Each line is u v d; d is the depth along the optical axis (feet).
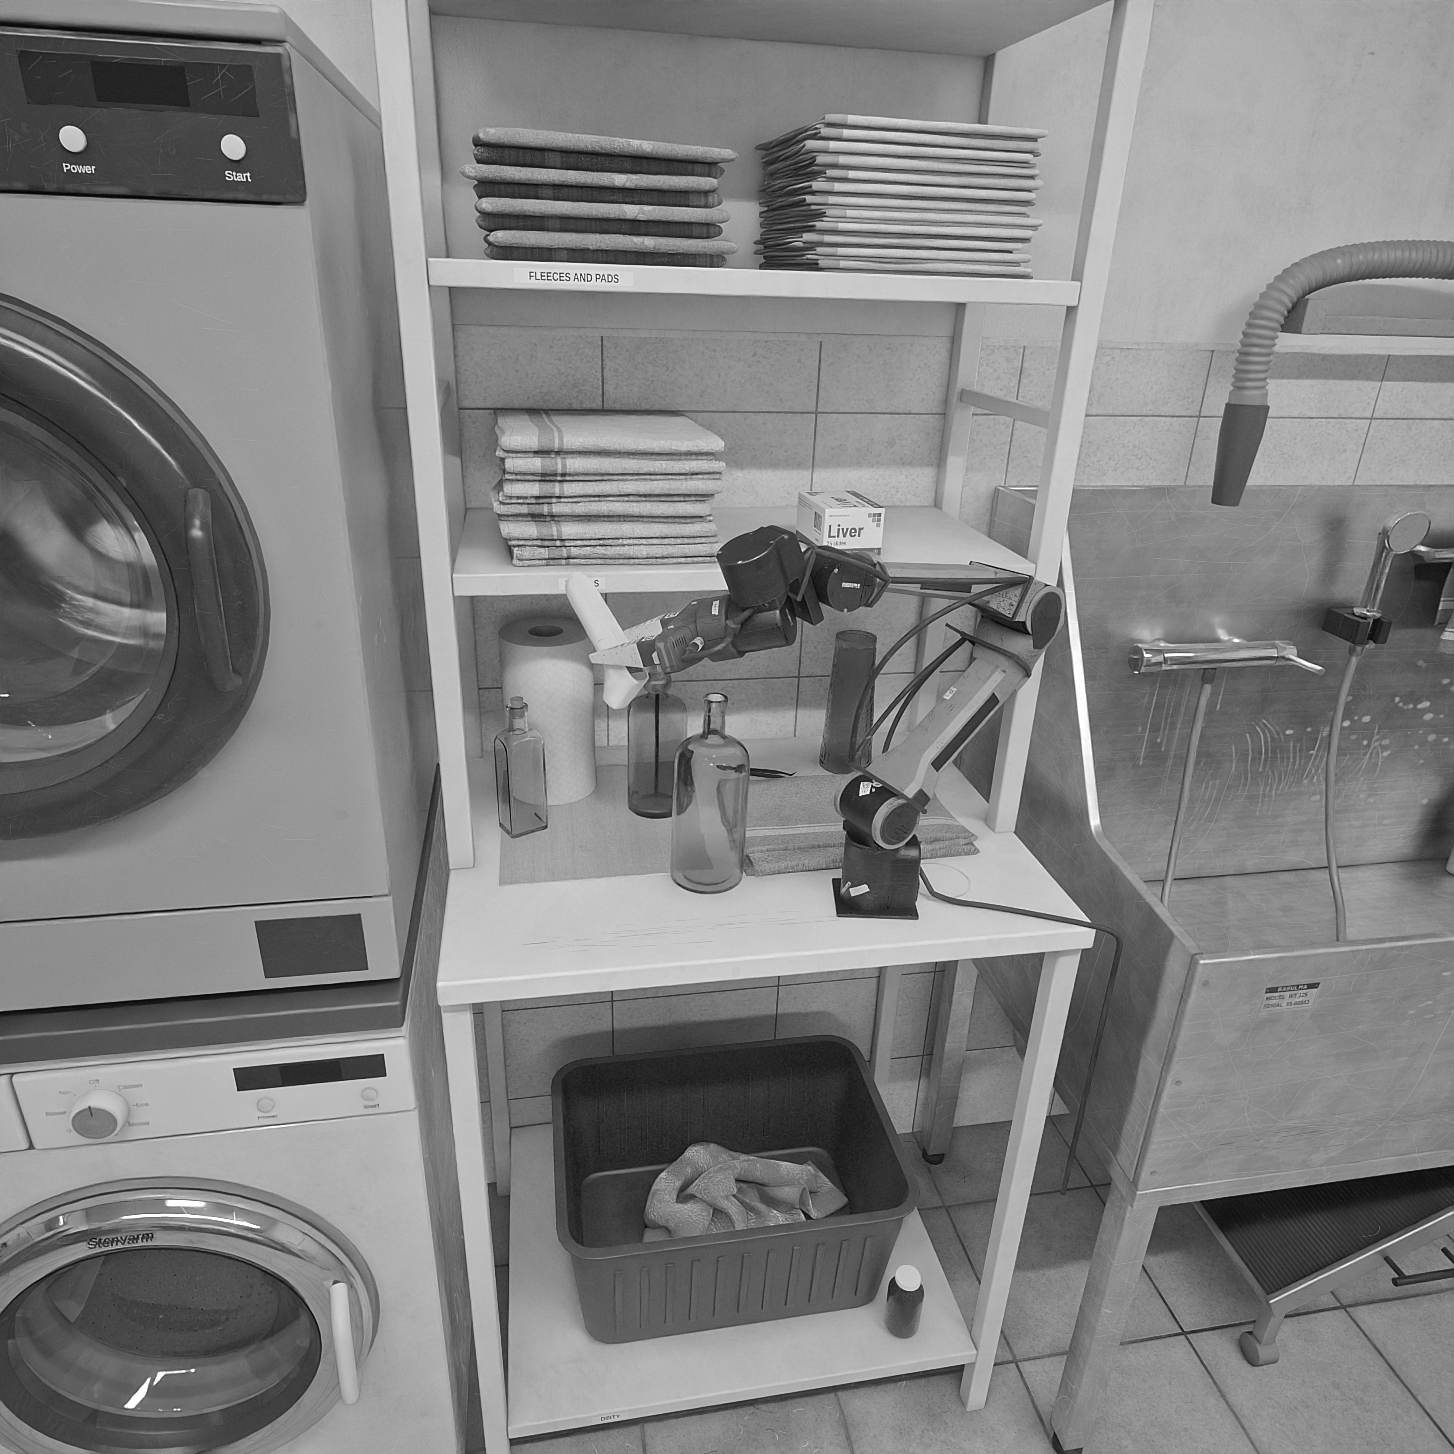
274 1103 3.532
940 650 5.214
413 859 3.900
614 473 3.656
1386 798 6.212
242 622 2.747
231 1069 3.444
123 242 2.449
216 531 2.630
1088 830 4.270
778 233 3.919
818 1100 5.906
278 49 2.343
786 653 5.188
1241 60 4.430
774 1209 5.459
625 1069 5.602
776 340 4.557
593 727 4.622
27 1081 3.322
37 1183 3.506
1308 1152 4.116
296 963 3.342
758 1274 4.797
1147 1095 3.929
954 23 3.684
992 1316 4.823
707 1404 4.708
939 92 4.269
